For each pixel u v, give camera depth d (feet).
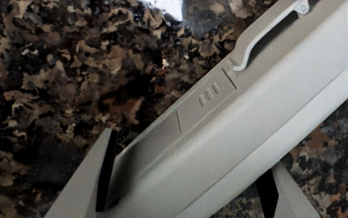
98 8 0.613
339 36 0.506
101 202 0.493
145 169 0.524
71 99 0.630
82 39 0.617
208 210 0.520
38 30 0.603
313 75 0.507
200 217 0.521
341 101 0.525
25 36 0.601
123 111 0.649
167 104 0.660
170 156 0.504
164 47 0.643
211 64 0.662
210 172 0.508
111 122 0.648
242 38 0.583
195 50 0.653
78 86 0.628
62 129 0.636
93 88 0.633
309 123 0.519
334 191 0.751
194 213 0.518
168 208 0.511
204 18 0.646
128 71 0.639
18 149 0.629
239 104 0.499
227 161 0.508
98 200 0.492
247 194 0.718
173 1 0.632
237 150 0.507
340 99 0.522
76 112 0.635
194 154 0.499
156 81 0.650
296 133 0.518
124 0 0.618
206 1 0.642
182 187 0.507
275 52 0.533
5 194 0.637
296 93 0.507
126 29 0.626
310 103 0.514
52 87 0.621
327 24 0.504
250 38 0.556
